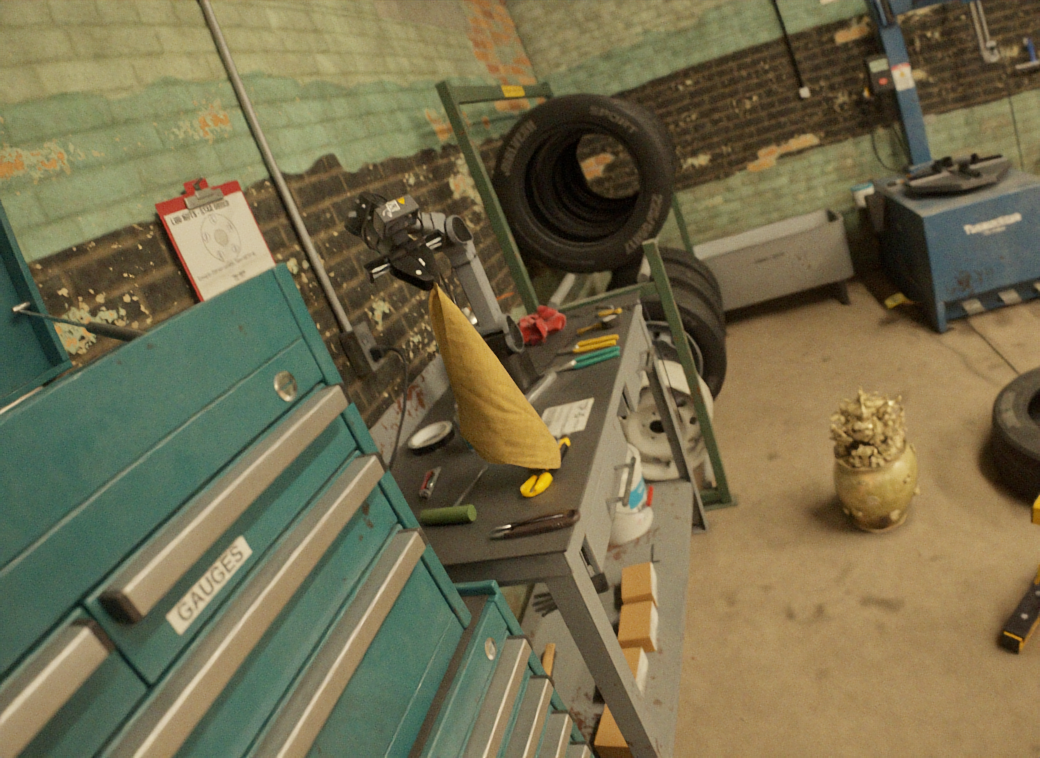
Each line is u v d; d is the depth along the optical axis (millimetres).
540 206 2453
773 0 3077
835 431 1710
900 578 1547
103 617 313
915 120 2942
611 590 1717
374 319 1516
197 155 1067
